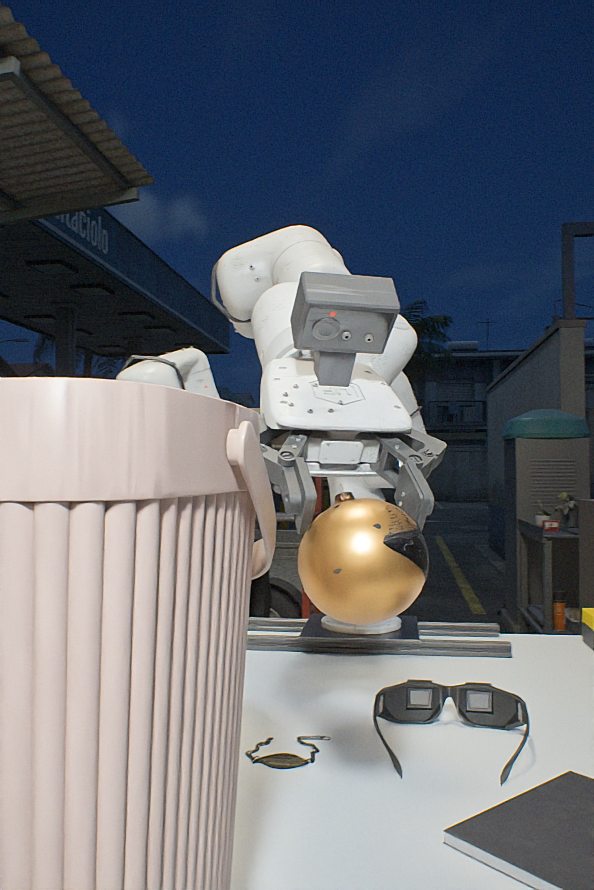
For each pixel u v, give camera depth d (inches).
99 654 9.65
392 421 19.75
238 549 13.81
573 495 183.65
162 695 10.53
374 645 42.75
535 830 20.94
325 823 22.26
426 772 26.02
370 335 20.06
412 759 27.20
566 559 183.46
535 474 185.07
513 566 190.65
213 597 12.34
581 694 34.94
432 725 30.82
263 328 24.93
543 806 22.44
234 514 13.34
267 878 19.23
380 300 19.47
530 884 18.75
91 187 129.53
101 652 9.73
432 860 20.10
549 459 184.69
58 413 9.28
